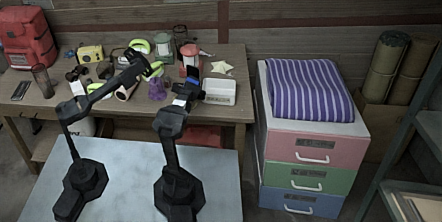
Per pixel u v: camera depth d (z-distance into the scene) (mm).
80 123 2009
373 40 1586
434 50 1429
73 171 1319
